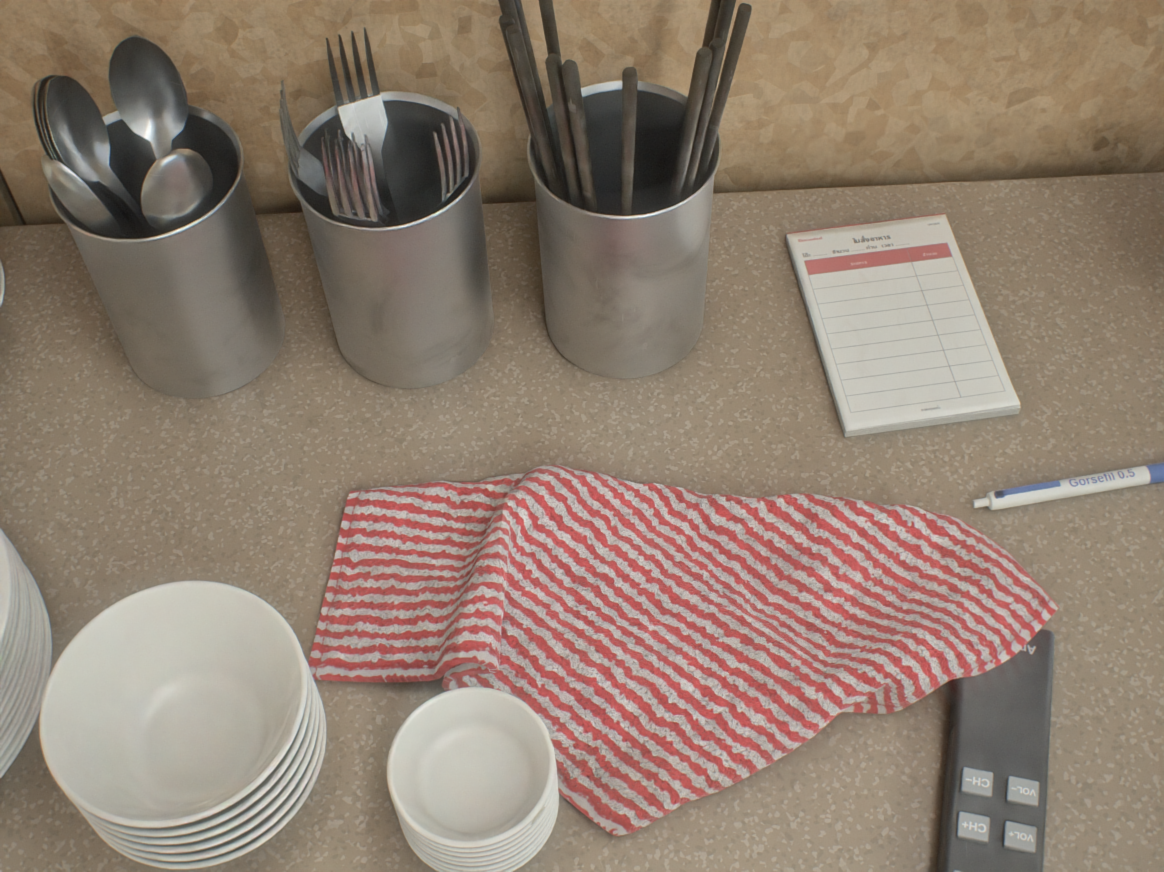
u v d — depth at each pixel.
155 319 0.813
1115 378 0.861
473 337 0.863
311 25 0.865
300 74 0.894
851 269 0.905
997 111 0.937
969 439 0.840
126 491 0.837
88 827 0.724
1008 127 0.949
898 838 0.709
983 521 0.808
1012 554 0.796
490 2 0.856
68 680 0.662
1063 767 0.727
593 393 0.866
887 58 0.899
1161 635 0.766
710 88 0.699
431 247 0.781
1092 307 0.892
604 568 0.783
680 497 0.808
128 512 0.829
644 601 0.773
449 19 0.864
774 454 0.838
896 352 0.868
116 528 0.823
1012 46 0.895
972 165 0.975
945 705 0.747
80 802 0.622
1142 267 0.909
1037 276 0.907
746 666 0.737
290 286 0.921
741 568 0.786
